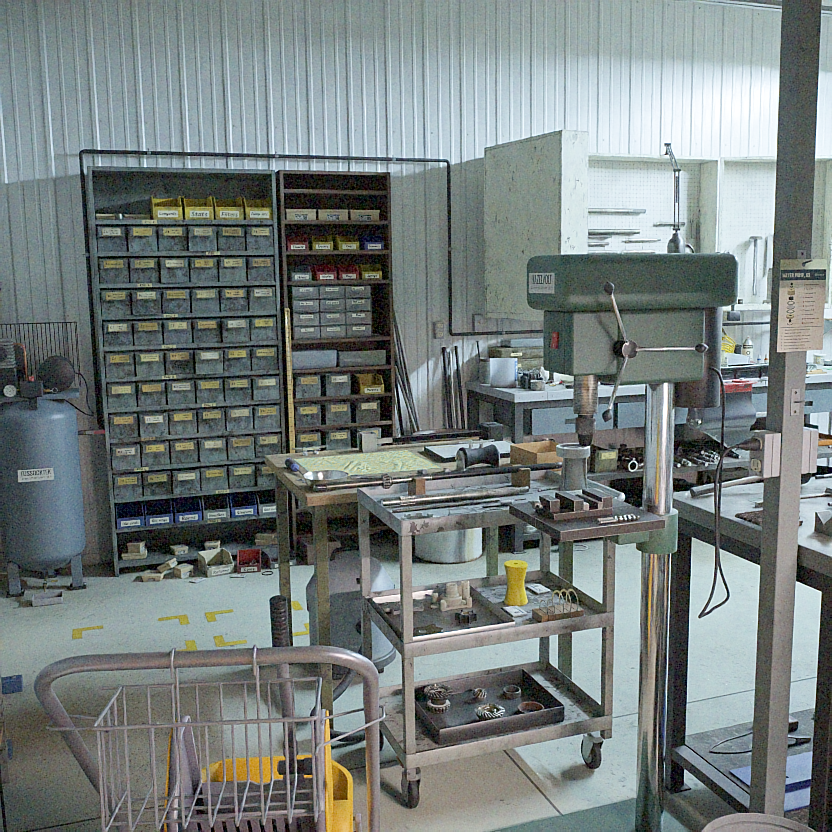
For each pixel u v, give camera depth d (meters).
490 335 5.719
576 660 3.734
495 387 5.317
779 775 2.251
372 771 1.519
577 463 2.750
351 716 3.287
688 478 6.364
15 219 4.740
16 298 4.793
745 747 2.749
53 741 3.134
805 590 4.503
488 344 5.721
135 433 4.813
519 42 5.520
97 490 5.062
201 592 4.617
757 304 5.965
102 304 4.668
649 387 2.302
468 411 5.740
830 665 2.120
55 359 4.528
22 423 4.420
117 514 5.045
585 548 5.257
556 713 2.853
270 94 5.073
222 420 4.951
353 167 5.284
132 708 3.371
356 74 5.222
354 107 5.244
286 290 4.958
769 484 2.163
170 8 4.848
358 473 3.282
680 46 5.885
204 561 4.870
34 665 3.761
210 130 5.001
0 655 3.867
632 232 5.862
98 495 5.068
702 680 3.529
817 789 2.185
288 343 4.977
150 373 4.792
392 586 3.620
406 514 2.647
